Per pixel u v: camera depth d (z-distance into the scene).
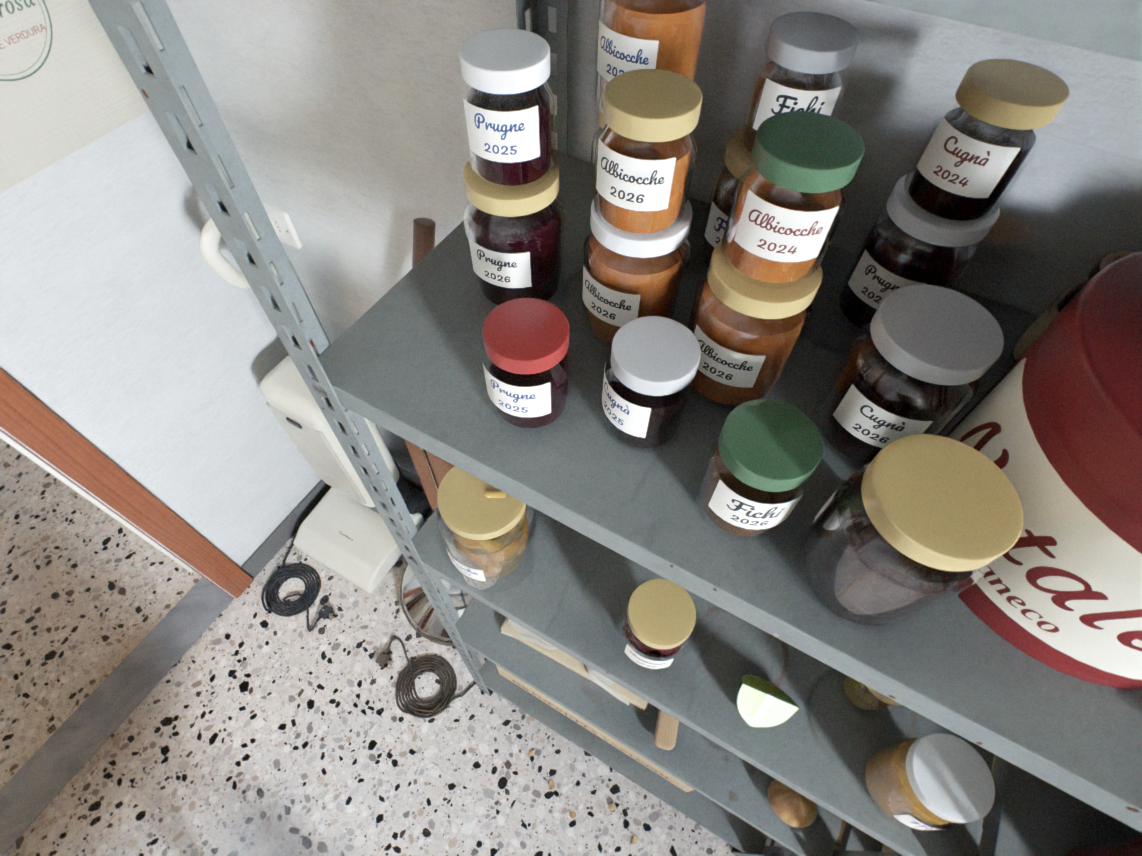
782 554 0.416
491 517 0.661
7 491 1.901
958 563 0.295
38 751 1.500
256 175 1.069
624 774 1.375
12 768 1.480
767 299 0.390
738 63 0.534
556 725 1.430
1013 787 0.669
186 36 0.890
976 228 0.431
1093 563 0.308
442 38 0.669
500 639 1.147
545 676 1.111
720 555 0.415
